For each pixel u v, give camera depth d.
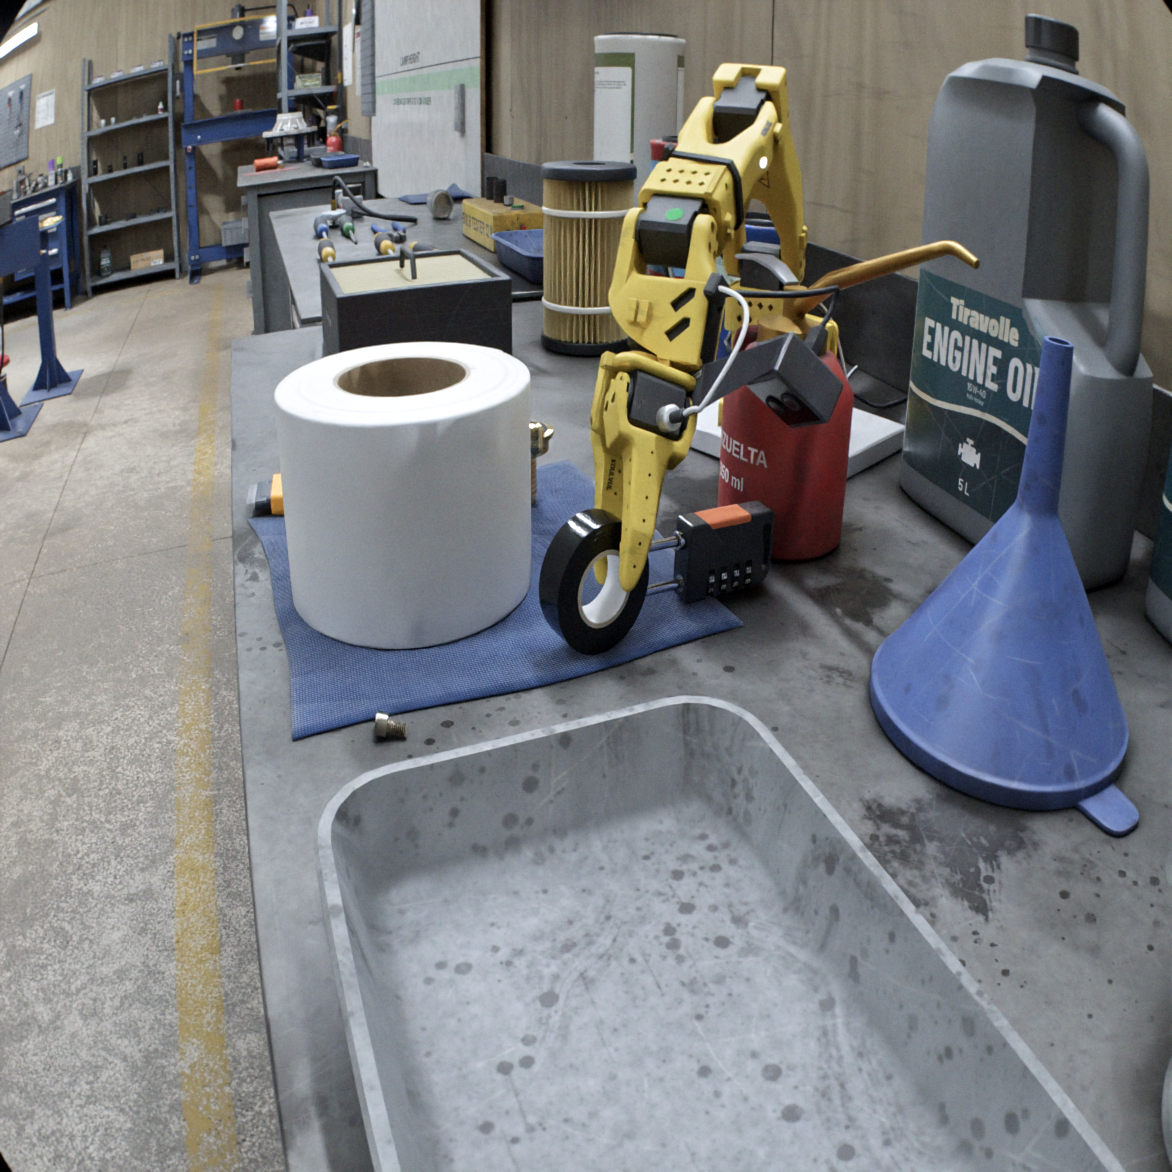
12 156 6.484
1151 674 0.485
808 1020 0.301
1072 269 0.552
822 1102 0.273
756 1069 0.285
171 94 6.696
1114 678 0.483
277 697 0.462
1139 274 0.497
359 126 4.765
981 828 0.384
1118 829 0.372
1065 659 0.398
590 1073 0.285
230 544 2.921
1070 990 0.304
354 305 0.890
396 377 0.560
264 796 0.398
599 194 0.947
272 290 4.091
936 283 0.622
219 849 1.754
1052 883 0.353
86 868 1.666
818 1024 0.299
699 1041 0.295
